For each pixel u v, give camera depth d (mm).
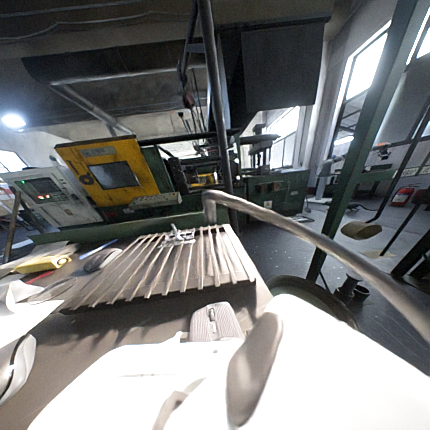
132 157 1262
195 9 848
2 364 129
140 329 169
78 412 57
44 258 356
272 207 1918
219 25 1181
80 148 1189
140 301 203
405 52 277
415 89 1989
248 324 158
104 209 1624
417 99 1992
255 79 1382
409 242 1117
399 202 1955
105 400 62
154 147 1315
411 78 2000
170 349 100
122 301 198
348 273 610
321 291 536
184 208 1709
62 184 1384
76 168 1272
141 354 96
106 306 200
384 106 326
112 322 183
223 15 1153
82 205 1525
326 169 2571
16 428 105
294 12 1177
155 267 298
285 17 1187
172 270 240
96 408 58
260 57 1318
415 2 244
